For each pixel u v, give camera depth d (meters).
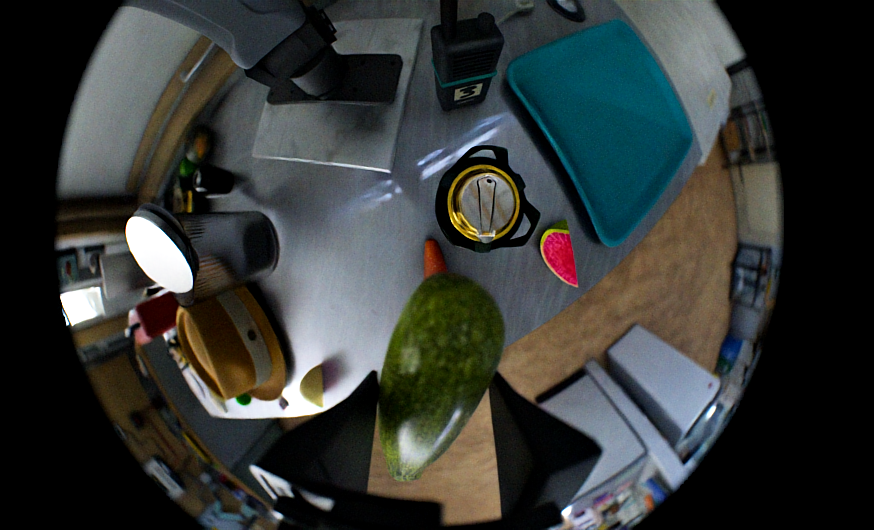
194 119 0.287
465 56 0.155
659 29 0.223
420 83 0.270
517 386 1.166
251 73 0.131
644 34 0.240
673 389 0.413
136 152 0.239
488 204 0.217
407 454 0.087
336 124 0.270
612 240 0.232
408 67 0.257
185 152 0.269
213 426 0.758
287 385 0.316
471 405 0.084
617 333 1.078
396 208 0.280
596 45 0.232
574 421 0.774
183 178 0.268
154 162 0.301
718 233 0.869
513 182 0.231
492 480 1.221
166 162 0.293
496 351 0.085
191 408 0.691
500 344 0.088
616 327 1.078
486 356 0.081
